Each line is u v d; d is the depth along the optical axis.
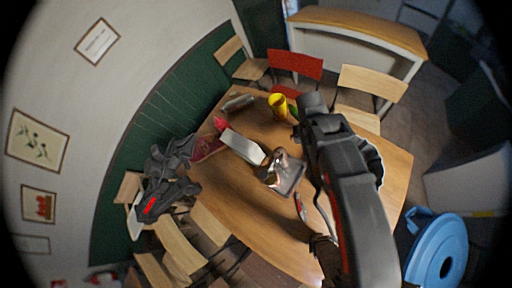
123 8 0.331
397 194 0.333
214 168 0.644
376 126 0.710
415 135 0.865
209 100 1.458
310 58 0.698
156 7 0.504
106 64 0.459
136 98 0.780
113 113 0.655
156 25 0.599
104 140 0.649
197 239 1.232
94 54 0.350
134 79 0.696
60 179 0.324
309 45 1.216
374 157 0.370
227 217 0.528
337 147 0.145
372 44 0.721
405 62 0.567
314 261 0.357
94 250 0.570
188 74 1.078
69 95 0.304
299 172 0.509
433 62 0.872
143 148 1.001
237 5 0.949
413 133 0.882
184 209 1.116
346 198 0.106
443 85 0.756
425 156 0.745
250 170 0.582
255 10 0.942
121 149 0.803
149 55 0.699
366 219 0.085
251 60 1.415
